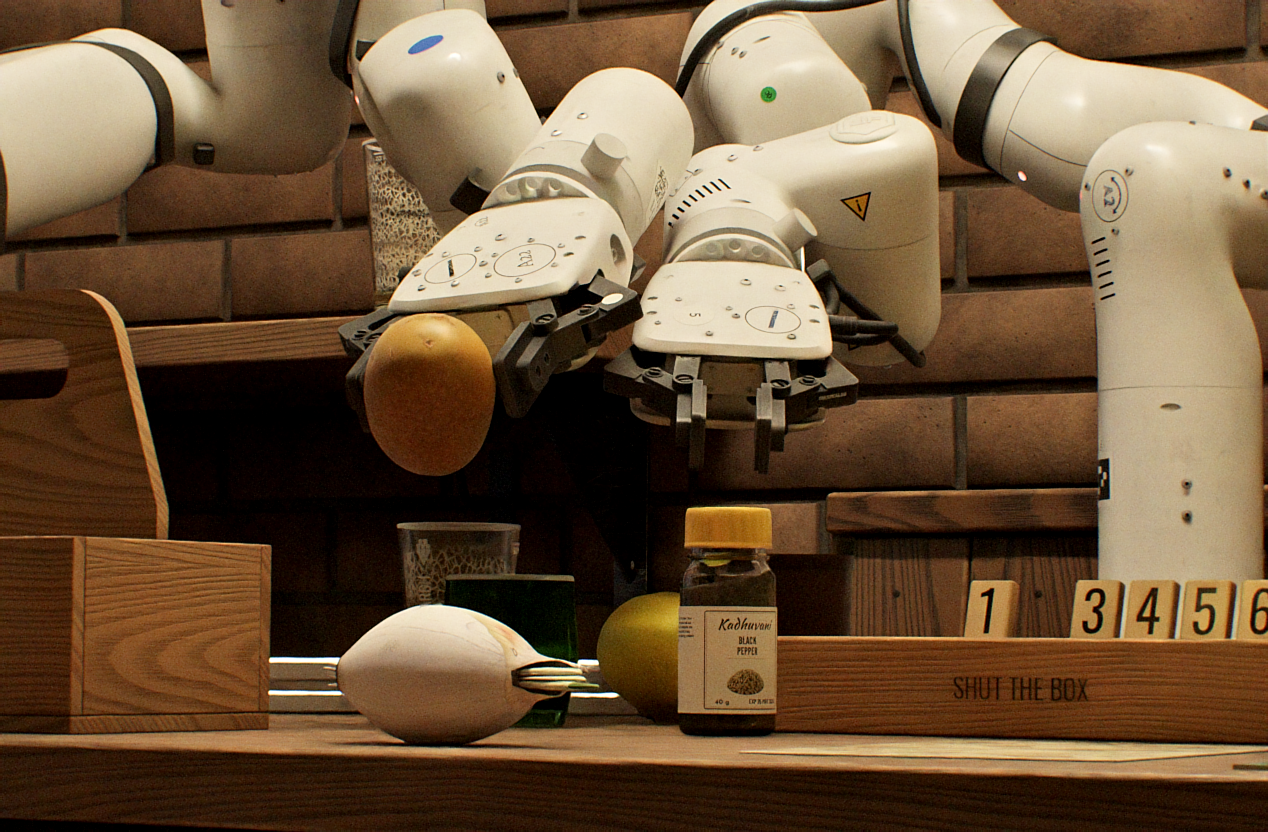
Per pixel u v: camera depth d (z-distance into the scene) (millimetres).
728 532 1638
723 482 2748
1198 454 2116
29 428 1676
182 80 2262
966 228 2655
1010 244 2629
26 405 1678
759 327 1865
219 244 3028
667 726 1820
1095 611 1821
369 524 2926
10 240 3155
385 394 1700
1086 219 2164
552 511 2831
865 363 2049
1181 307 2121
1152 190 2121
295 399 2975
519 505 2854
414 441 1711
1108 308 2149
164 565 1626
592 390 2743
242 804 1423
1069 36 2614
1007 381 2627
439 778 1371
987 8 2321
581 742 1516
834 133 2015
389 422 1708
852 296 1994
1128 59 2591
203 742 1470
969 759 1333
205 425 3024
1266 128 2215
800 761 1295
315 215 2975
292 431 2974
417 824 1376
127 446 1646
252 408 3005
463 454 1728
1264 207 2146
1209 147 2136
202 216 3040
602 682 2063
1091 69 2238
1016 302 2624
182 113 2259
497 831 1355
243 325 2648
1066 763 1297
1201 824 1201
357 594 2935
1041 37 2285
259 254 3004
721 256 1935
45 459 1670
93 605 1584
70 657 1571
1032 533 2554
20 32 3163
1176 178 2118
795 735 1662
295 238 2985
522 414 1724
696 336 1856
